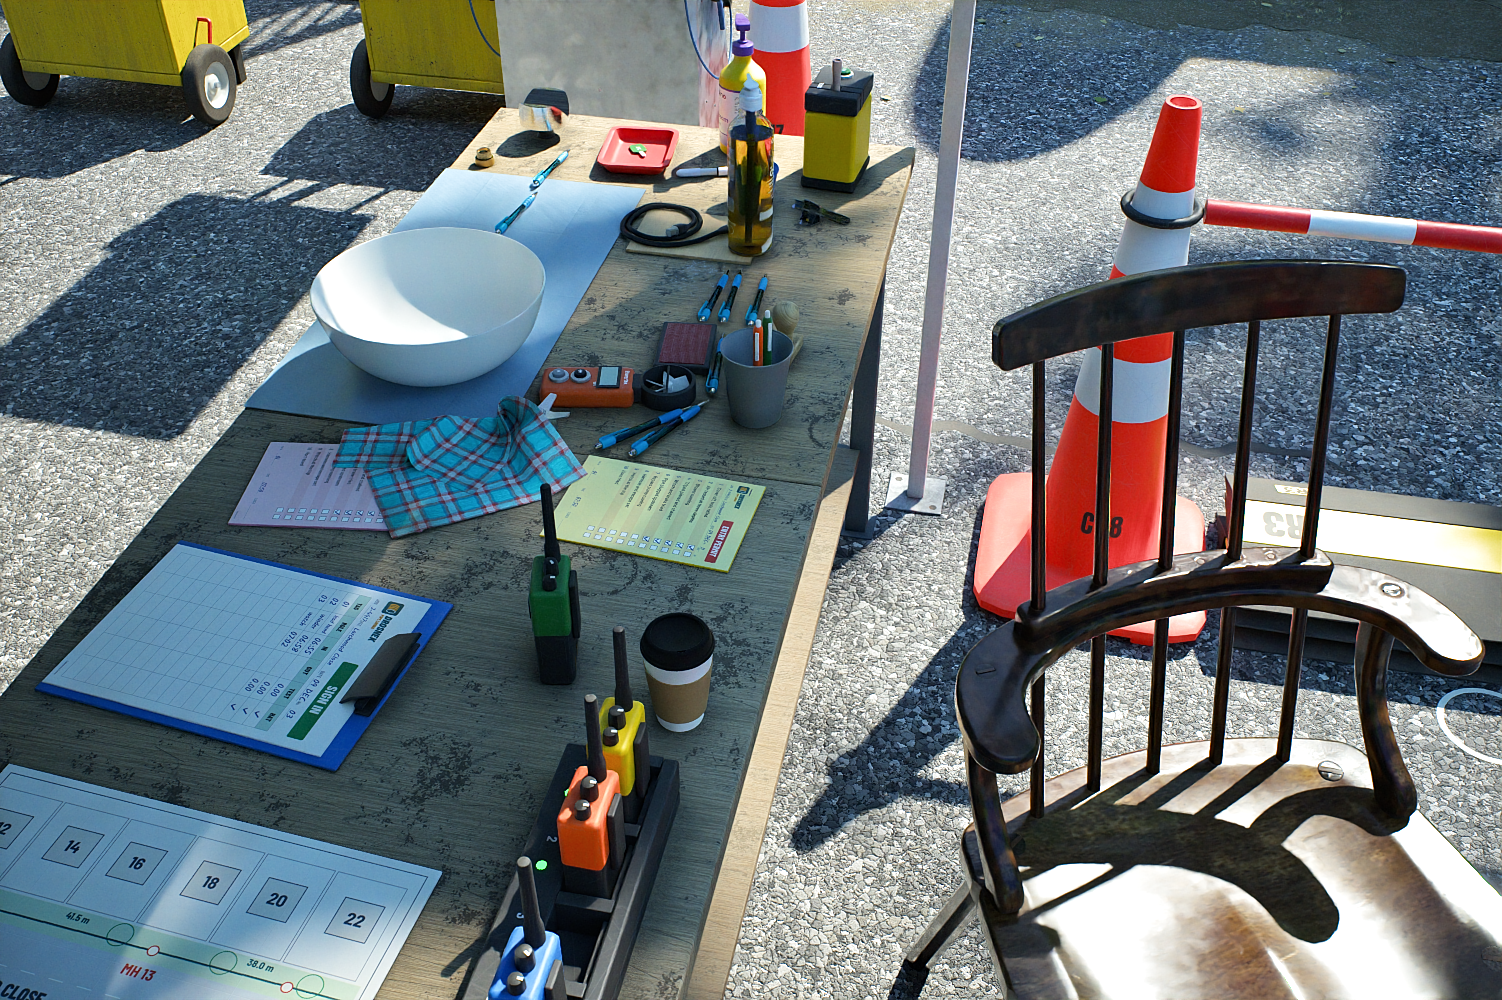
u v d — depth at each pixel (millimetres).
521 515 1550
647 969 1115
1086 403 2379
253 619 1410
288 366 1769
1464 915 1539
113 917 1144
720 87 2193
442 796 1247
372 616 1415
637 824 1173
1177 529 2662
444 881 1178
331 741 1289
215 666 1359
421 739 1298
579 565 1487
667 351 1784
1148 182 2148
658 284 1939
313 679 1347
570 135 2306
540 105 2239
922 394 2638
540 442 1596
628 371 1722
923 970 1971
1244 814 1660
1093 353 2340
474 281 1842
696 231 2039
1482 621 2385
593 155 2249
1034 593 1517
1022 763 1398
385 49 3969
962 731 1441
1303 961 1502
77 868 1181
